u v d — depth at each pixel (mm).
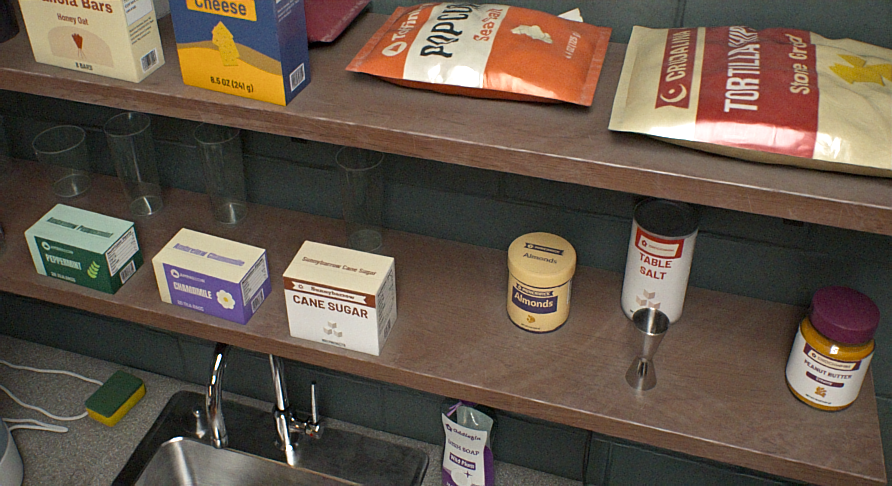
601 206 1167
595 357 1086
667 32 955
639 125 822
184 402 1622
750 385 1045
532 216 1211
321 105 928
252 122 939
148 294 1194
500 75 900
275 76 911
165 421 1587
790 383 1027
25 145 1455
